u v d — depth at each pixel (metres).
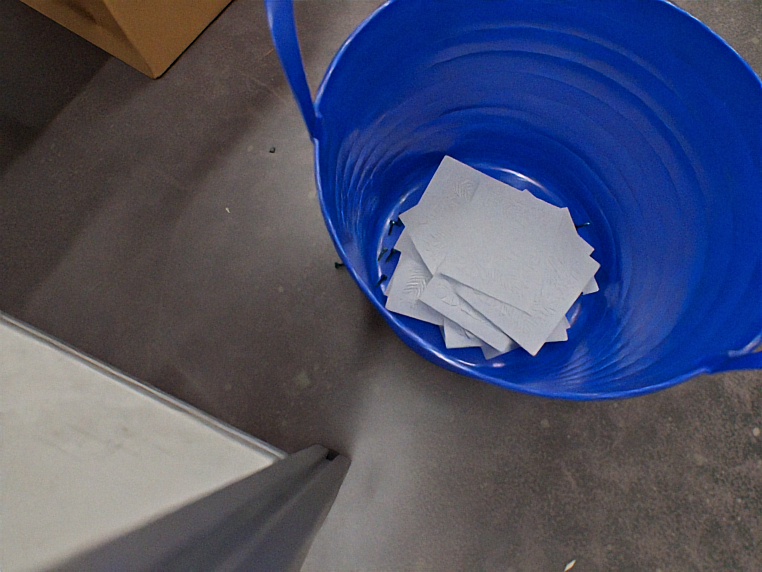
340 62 0.352
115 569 0.098
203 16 0.655
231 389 0.530
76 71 0.651
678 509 0.502
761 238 0.348
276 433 0.517
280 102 0.641
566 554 0.487
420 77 0.455
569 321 0.557
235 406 0.525
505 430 0.522
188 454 0.292
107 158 0.612
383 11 0.365
